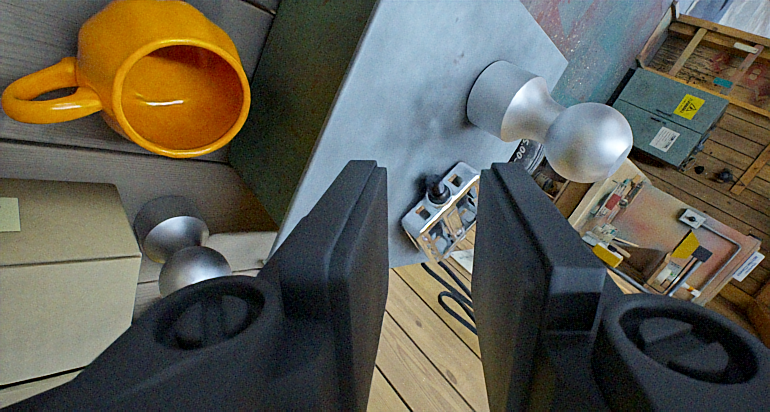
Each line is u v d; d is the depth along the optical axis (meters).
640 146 3.580
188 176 0.362
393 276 1.014
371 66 0.216
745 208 3.514
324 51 0.264
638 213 2.680
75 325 0.245
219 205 0.405
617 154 0.239
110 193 0.304
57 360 0.244
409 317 0.882
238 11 0.307
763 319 2.819
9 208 0.242
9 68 0.234
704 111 3.268
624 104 3.680
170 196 0.358
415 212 0.334
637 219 2.683
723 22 5.402
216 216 0.410
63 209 0.265
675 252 1.653
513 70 0.283
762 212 3.433
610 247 1.797
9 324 0.217
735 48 3.463
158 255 0.334
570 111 0.253
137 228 0.342
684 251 1.632
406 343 0.794
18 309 0.218
